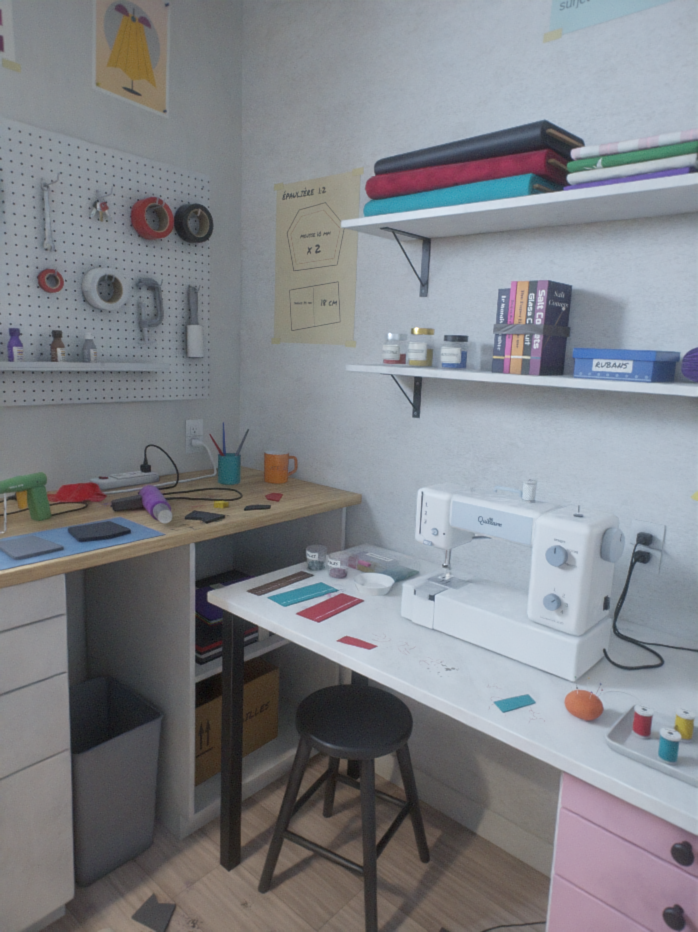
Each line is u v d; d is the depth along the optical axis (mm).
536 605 1241
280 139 2094
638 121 1393
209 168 2136
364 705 1663
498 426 1686
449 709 1125
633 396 1456
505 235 1618
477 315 1692
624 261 1439
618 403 1479
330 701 1674
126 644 1872
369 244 1901
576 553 1178
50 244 1755
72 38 1768
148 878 1664
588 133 1462
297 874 1693
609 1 1407
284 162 2093
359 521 2044
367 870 1492
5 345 1731
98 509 1704
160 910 1566
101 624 1962
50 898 1450
